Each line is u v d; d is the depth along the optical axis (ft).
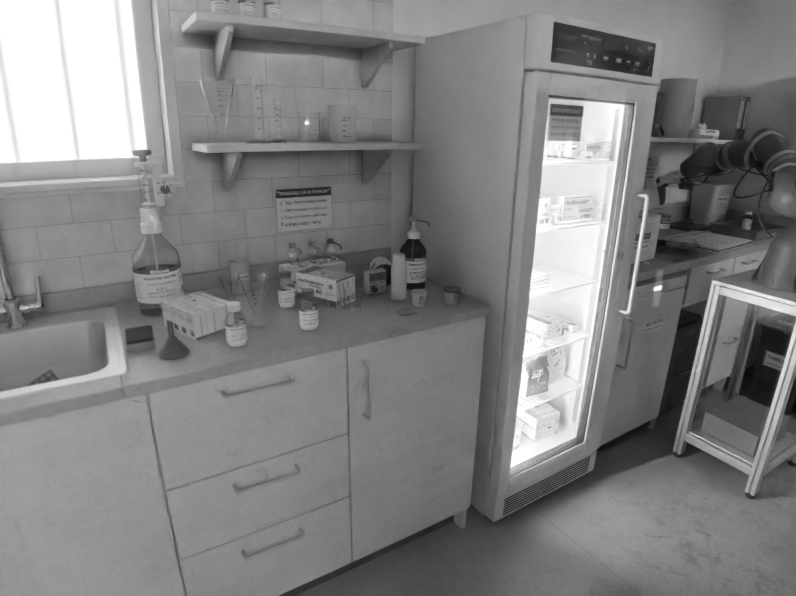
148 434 3.654
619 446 7.805
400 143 5.477
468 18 6.336
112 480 3.600
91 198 4.679
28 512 3.337
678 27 8.648
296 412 4.297
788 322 8.633
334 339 4.246
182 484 3.912
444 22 6.171
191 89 4.876
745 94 9.410
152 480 3.768
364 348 4.491
